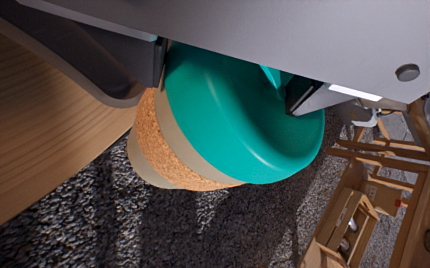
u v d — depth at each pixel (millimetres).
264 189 1611
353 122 2030
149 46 90
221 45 68
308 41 67
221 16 60
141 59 96
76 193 1037
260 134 105
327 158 2017
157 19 61
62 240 1022
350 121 2041
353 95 111
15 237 967
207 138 103
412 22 63
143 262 1176
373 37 66
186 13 59
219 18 61
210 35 65
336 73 78
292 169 119
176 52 109
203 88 97
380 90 87
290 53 71
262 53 71
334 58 73
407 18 62
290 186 1759
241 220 1509
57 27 307
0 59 290
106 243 1092
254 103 121
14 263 975
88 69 321
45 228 996
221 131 99
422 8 60
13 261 984
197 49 100
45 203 988
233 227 1468
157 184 173
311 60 73
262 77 132
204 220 1368
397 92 88
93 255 1071
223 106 96
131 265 1148
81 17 76
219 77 98
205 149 105
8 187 296
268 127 119
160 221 1211
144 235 1173
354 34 65
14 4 293
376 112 1927
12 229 960
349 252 1699
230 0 57
